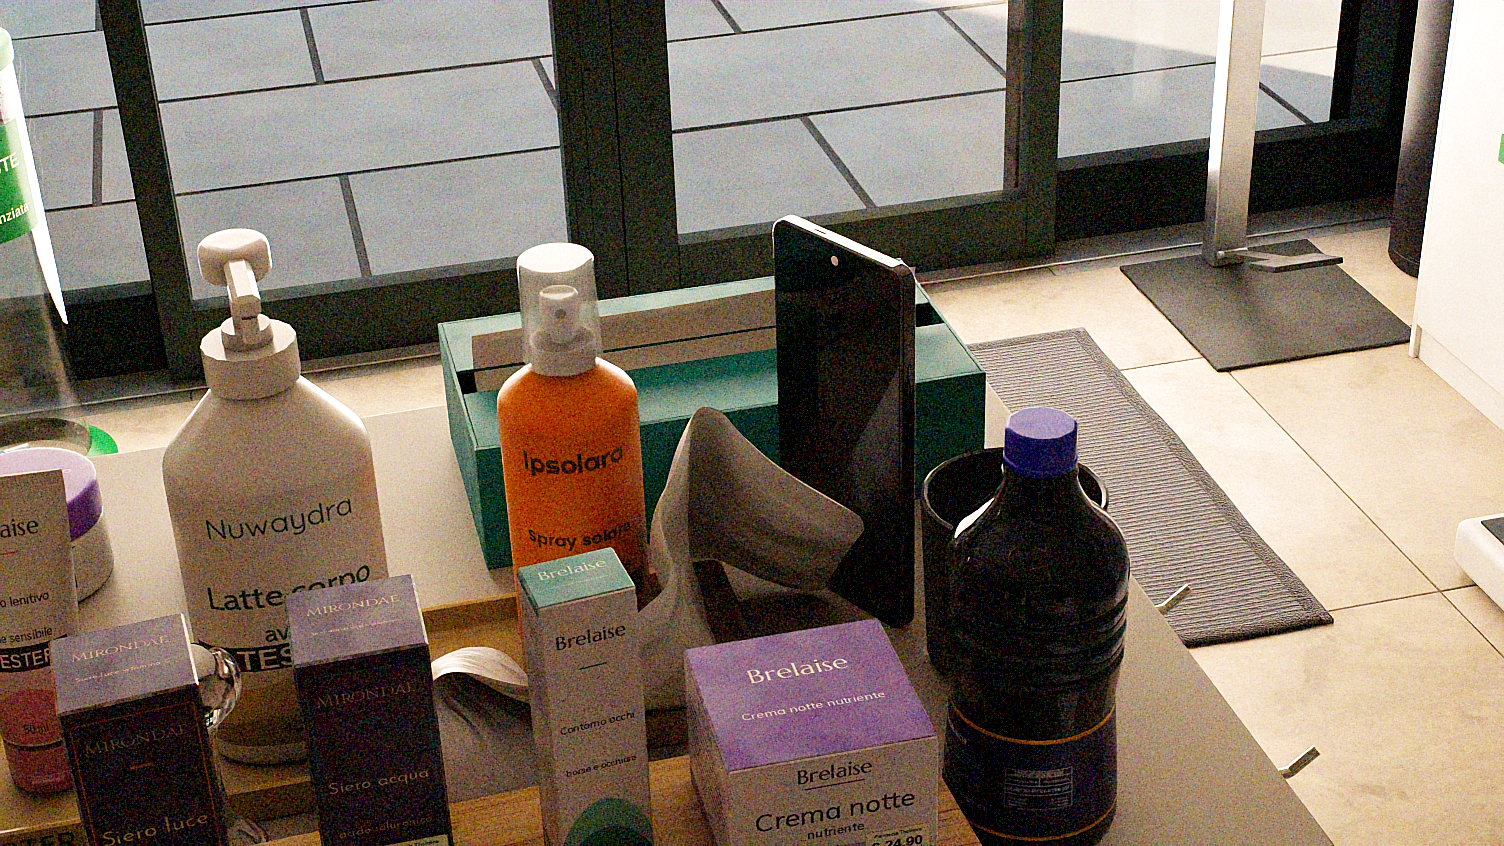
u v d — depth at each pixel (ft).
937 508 2.843
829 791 2.192
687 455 2.693
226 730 2.698
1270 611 8.061
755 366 3.196
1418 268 10.399
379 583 2.121
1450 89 9.099
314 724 2.042
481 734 2.503
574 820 2.205
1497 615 8.018
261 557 2.570
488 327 3.338
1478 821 7.034
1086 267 10.681
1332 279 10.420
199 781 2.037
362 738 2.063
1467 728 7.449
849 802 2.204
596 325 3.223
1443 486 8.803
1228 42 10.042
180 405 9.794
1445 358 9.522
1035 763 2.426
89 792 2.004
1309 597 8.130
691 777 2.411
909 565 2.888
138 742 1.997
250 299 2.352
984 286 10.541
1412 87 10.172
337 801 2.090
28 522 2.551
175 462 2.535
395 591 2.108
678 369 3.197
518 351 3.225
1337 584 8.227
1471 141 9.001
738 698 2.255
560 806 2.190
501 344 3.204
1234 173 10.359
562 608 2.082
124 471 3.392
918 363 3.185
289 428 2.528
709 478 2.840
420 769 2.096
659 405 3.104
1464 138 9.050
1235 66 10.090
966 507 2.886
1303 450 9.096
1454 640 7.891
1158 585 8.235
